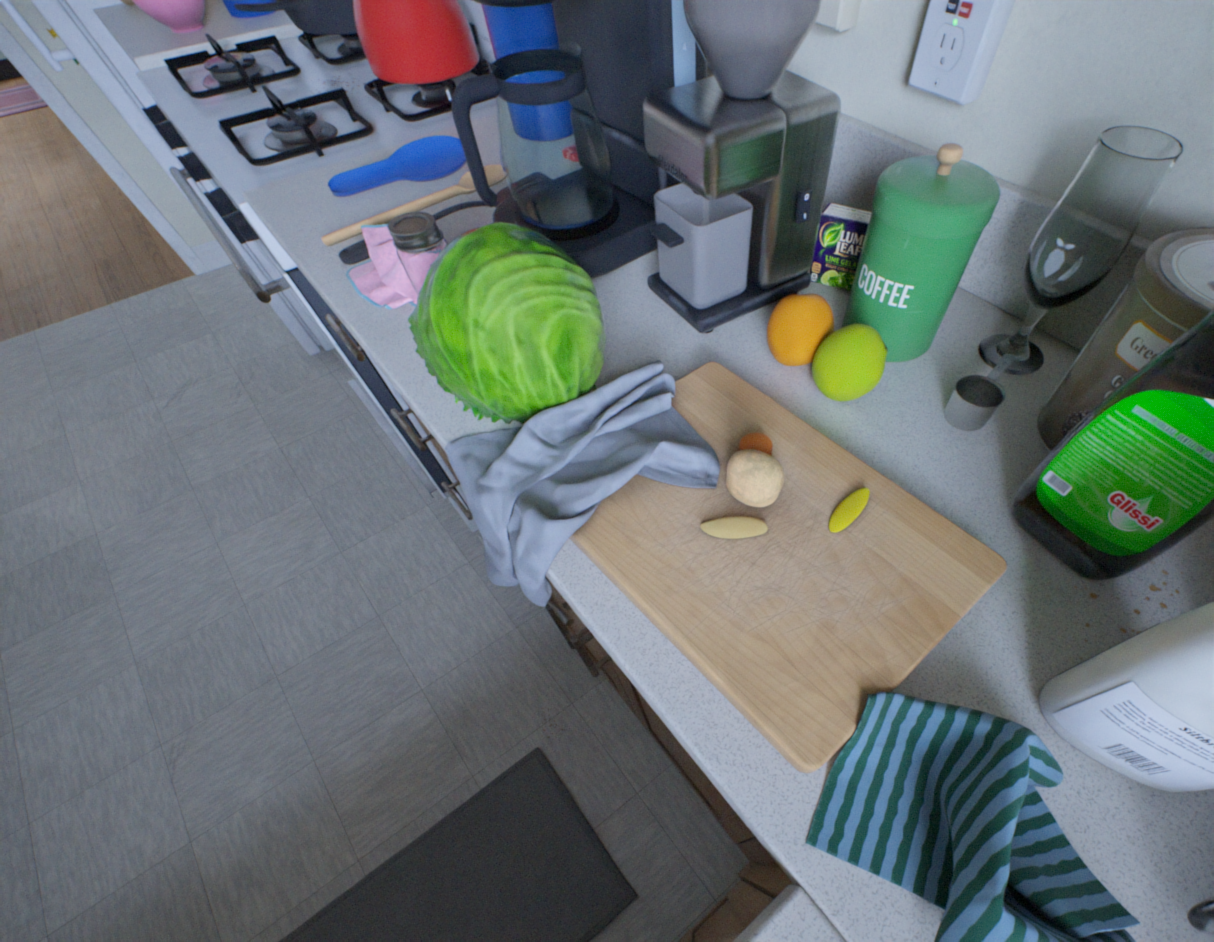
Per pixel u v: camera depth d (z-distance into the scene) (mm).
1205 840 313
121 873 1126
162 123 965
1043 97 461
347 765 1233
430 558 1523
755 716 331
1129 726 288
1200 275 346
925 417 494
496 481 431
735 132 411
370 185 714
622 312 581
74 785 1218
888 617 365
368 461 1716
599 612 394
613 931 1064
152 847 1150
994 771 284
